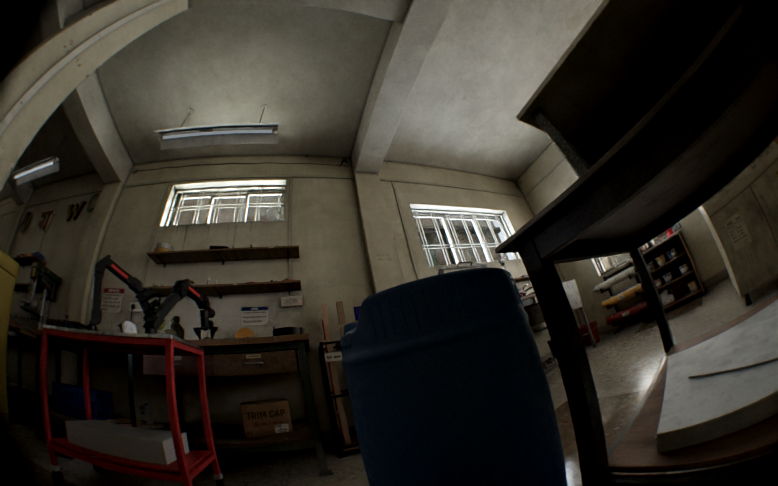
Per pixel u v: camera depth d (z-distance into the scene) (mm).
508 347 286
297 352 1232
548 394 292
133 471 311
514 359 281
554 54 1946
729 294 798
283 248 1954
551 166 3457
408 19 1357
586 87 303
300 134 2486
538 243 395
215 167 2268
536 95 325
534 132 3137
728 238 616
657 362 871
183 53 1181
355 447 1249
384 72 1802
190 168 2139
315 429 1042
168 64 1183
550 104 341
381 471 255
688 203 476
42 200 928
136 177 1801
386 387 282
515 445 223
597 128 384
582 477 245
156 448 448
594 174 262
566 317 349
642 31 173
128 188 1709
